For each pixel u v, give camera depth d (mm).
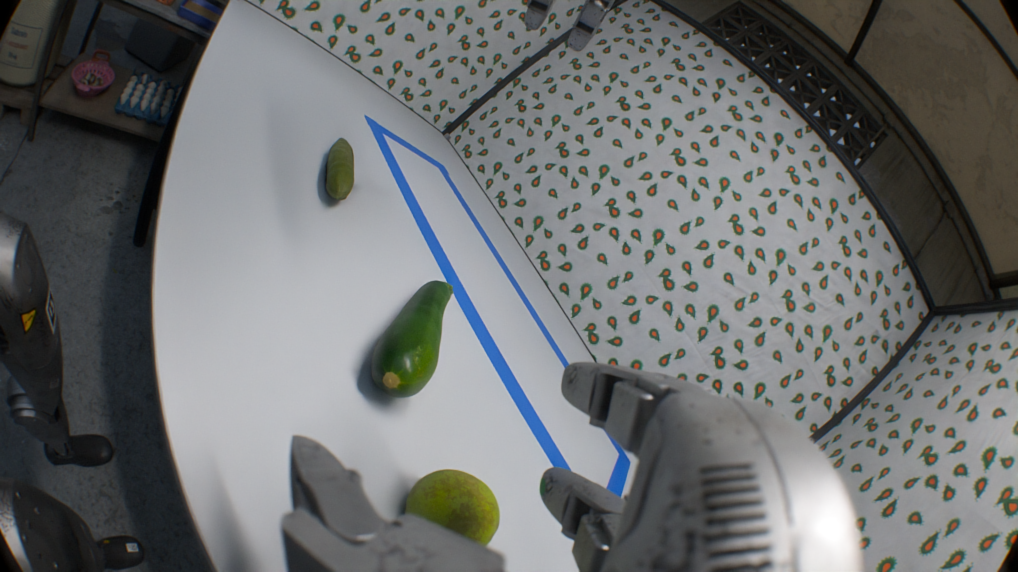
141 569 217
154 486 383
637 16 904
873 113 930
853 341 572
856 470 366
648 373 124
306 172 337
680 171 826
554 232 964
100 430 320
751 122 739
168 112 722
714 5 1346
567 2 876
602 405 133
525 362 518
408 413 261
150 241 681
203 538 81
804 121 662
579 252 928
